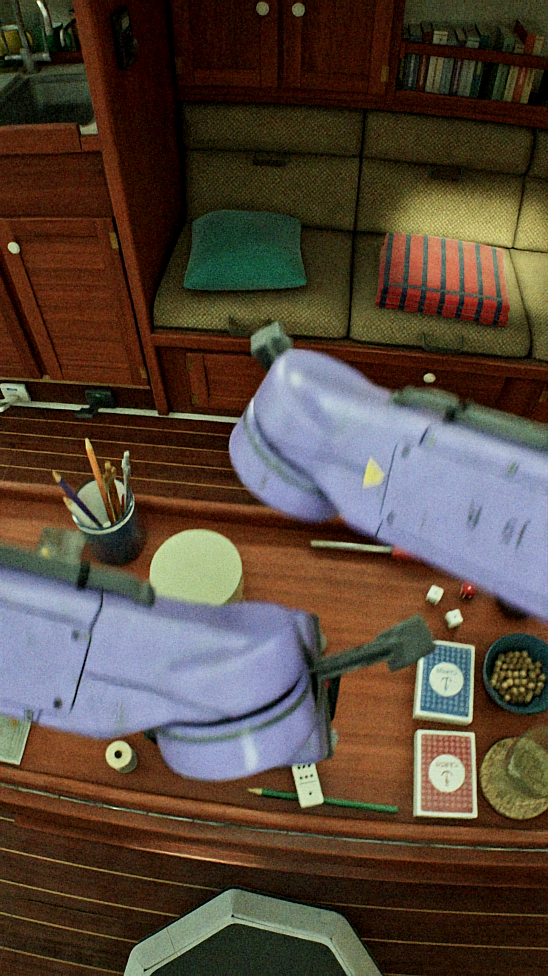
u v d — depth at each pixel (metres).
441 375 1.625
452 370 1.599
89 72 1.058
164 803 0.577
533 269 1.699
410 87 1.525
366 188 1.705
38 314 1.606
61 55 1.469
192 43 1.447
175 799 0.581
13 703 0.237
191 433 1.861
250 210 1.767
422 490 0.256
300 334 1.594
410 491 0.261
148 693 0.252
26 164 1.254
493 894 1.128
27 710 0.240
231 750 0.250
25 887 1.135
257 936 0.901
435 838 0.558
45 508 0.821
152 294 1.613
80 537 0.795
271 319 1.585
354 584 0.755
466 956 1.061
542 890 1.127
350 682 0.682
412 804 0.601
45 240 1.409
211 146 1.664
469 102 1.501
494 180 1.647
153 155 1.462
